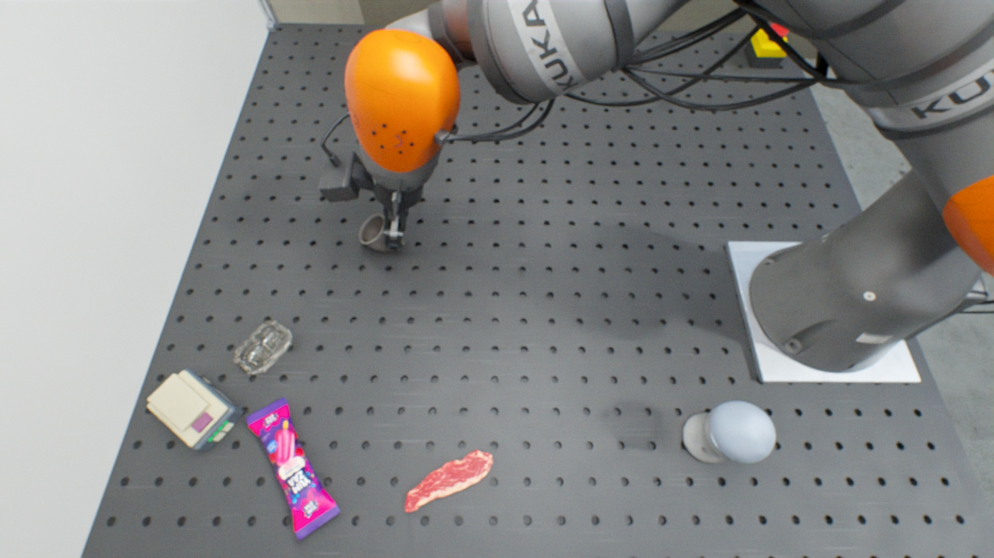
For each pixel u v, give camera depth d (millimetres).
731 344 745
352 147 913
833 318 640
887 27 292
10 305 503
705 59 1057
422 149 499
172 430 639
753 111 985
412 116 448
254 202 848
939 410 707
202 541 603
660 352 736
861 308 601
